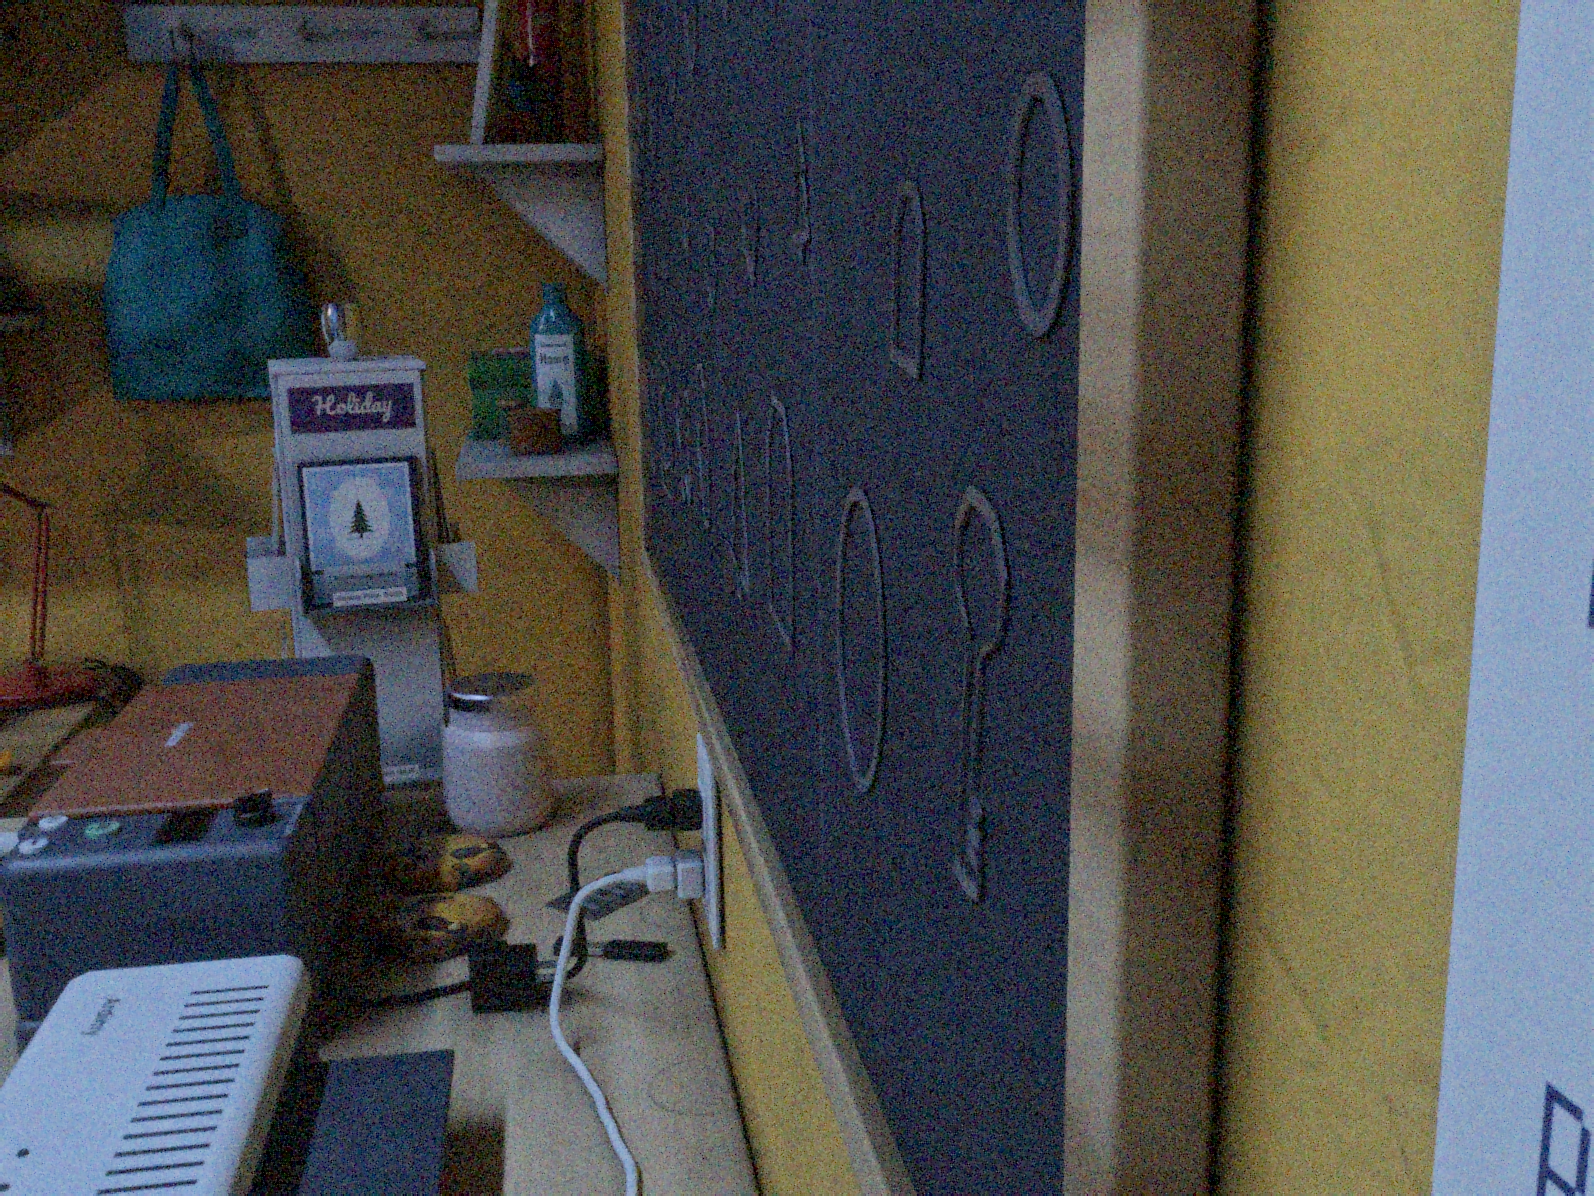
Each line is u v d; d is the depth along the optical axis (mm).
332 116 2355
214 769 1035
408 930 1071
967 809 312
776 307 526
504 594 2546
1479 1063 150
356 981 1028
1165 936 211
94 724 2263
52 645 2445
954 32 291
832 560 447
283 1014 808
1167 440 196
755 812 642
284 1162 741
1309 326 184
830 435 440
